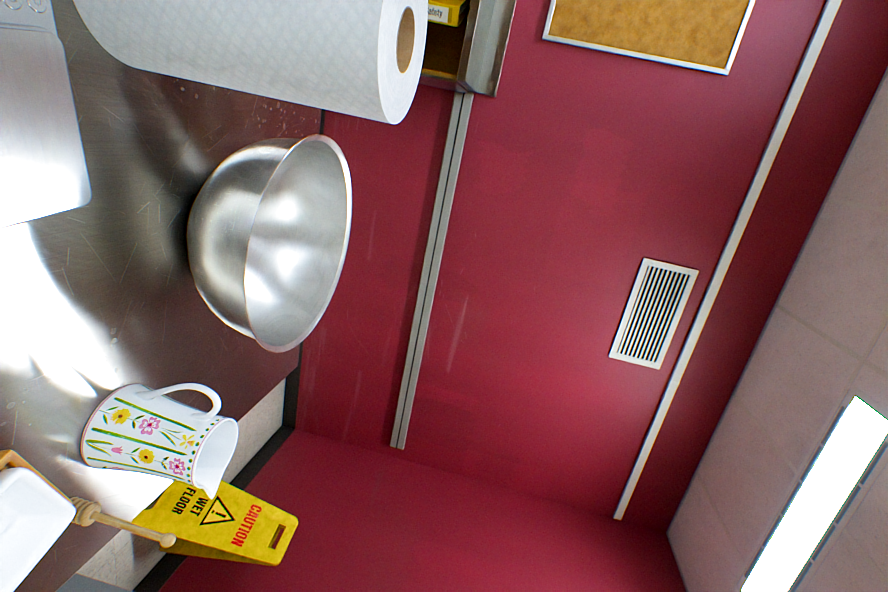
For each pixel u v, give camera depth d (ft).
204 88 1.539
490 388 9.462
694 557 8.602
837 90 6.939
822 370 6.567
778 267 7.855
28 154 0.983
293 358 2.825
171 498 6.560
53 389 1.258
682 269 8.071
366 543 8.158
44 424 1.257
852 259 6.522
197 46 1.074
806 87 6.989
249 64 1.080
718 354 8.490
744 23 6.799
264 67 1.077
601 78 7.384
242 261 1.384
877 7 6.558
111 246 1.330
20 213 0.996
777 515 6.746
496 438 9.816
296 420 10.510
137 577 6.671
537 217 8.230
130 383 1.534
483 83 7.609
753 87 7.096
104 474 1.519
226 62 1.093
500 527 9.110
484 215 8.368
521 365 9.189
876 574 5.042
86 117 1.163
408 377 9.566
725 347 8.429
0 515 1.117
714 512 8.322
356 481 9.473
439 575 7.863
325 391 10.132
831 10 6.583
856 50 6.750
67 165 1.073
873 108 6.838
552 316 8.766
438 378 9.581
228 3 0.995
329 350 9.786
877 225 6.225
